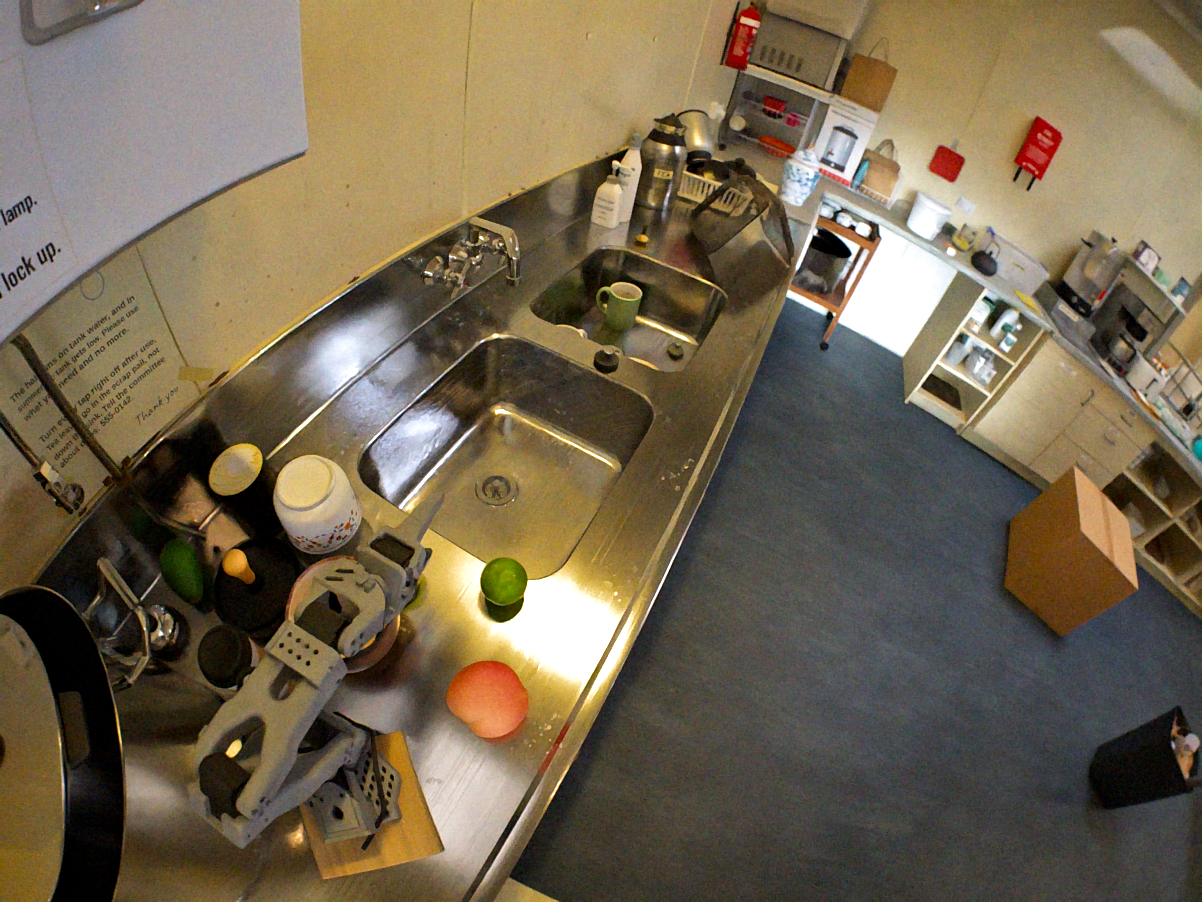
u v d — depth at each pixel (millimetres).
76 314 250
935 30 1458
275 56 199
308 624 280
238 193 376
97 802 145
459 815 391
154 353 362
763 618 1558
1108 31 868
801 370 2483
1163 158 1092
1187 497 1696
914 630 1609
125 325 312
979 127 1696
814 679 1441
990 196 1912
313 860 318
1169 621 1867
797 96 2087
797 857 1062
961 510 2072
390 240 655
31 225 107
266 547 498
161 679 279
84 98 99
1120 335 1670
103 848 130
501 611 541
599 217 1173
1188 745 813
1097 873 881
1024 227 1903
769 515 1836
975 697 1447
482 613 535
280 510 450
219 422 487
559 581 578
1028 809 1136
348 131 466
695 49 1258
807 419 2238
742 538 1748
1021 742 1326
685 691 1364
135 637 389
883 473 2114
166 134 164
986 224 2028
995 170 1801
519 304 908
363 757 381
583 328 1174
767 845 1084
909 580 1754
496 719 407
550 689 495
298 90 234
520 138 803
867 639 1560
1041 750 1301
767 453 2043
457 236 787
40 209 108
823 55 1528
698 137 1391
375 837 346
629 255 1139
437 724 446
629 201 1180
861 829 1122
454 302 880
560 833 1048
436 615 521
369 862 327
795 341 2654
